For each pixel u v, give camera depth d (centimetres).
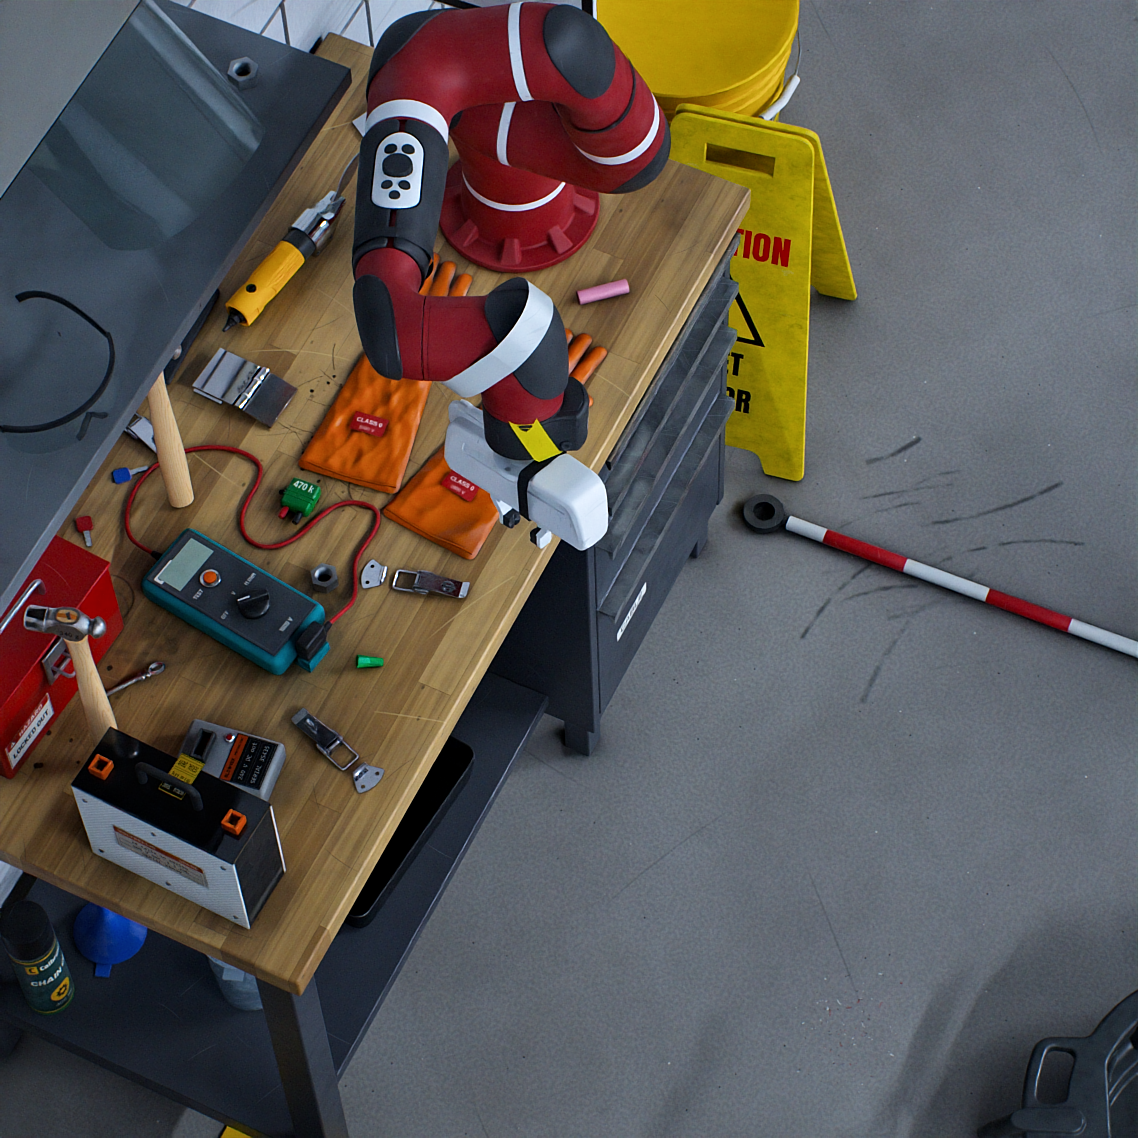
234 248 351.1
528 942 473.0
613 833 481.5
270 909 382.0
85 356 344.0
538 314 330.5
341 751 392.2
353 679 397.0
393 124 348.3
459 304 332.6
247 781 386.6
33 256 350.6
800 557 504.4
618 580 453.1
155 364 343.3
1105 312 526.0
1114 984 467.7
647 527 457.3
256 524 408.4
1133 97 547.6
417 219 341.2
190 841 368.8
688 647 496.9
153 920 382.2
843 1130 457.6
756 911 474.7
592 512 343.3
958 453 513.2
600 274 426.3
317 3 443.4
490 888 477.5
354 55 445.6
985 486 510.0
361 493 410.3
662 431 445.3
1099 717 489.3
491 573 404.1
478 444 347.9
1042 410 516.8
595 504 343.2
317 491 408.5
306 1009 395.7
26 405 341.0
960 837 479.9
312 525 407.7
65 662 388.5
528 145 394.1
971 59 552.5
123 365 343.3
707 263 426.9
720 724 490.1
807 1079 461.5
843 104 548.3
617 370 418.7
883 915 473.9
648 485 441.0
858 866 477.9
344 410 415.1
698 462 462.5
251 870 372.9
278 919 381.3
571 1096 461.1
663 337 421.2
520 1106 460.5
